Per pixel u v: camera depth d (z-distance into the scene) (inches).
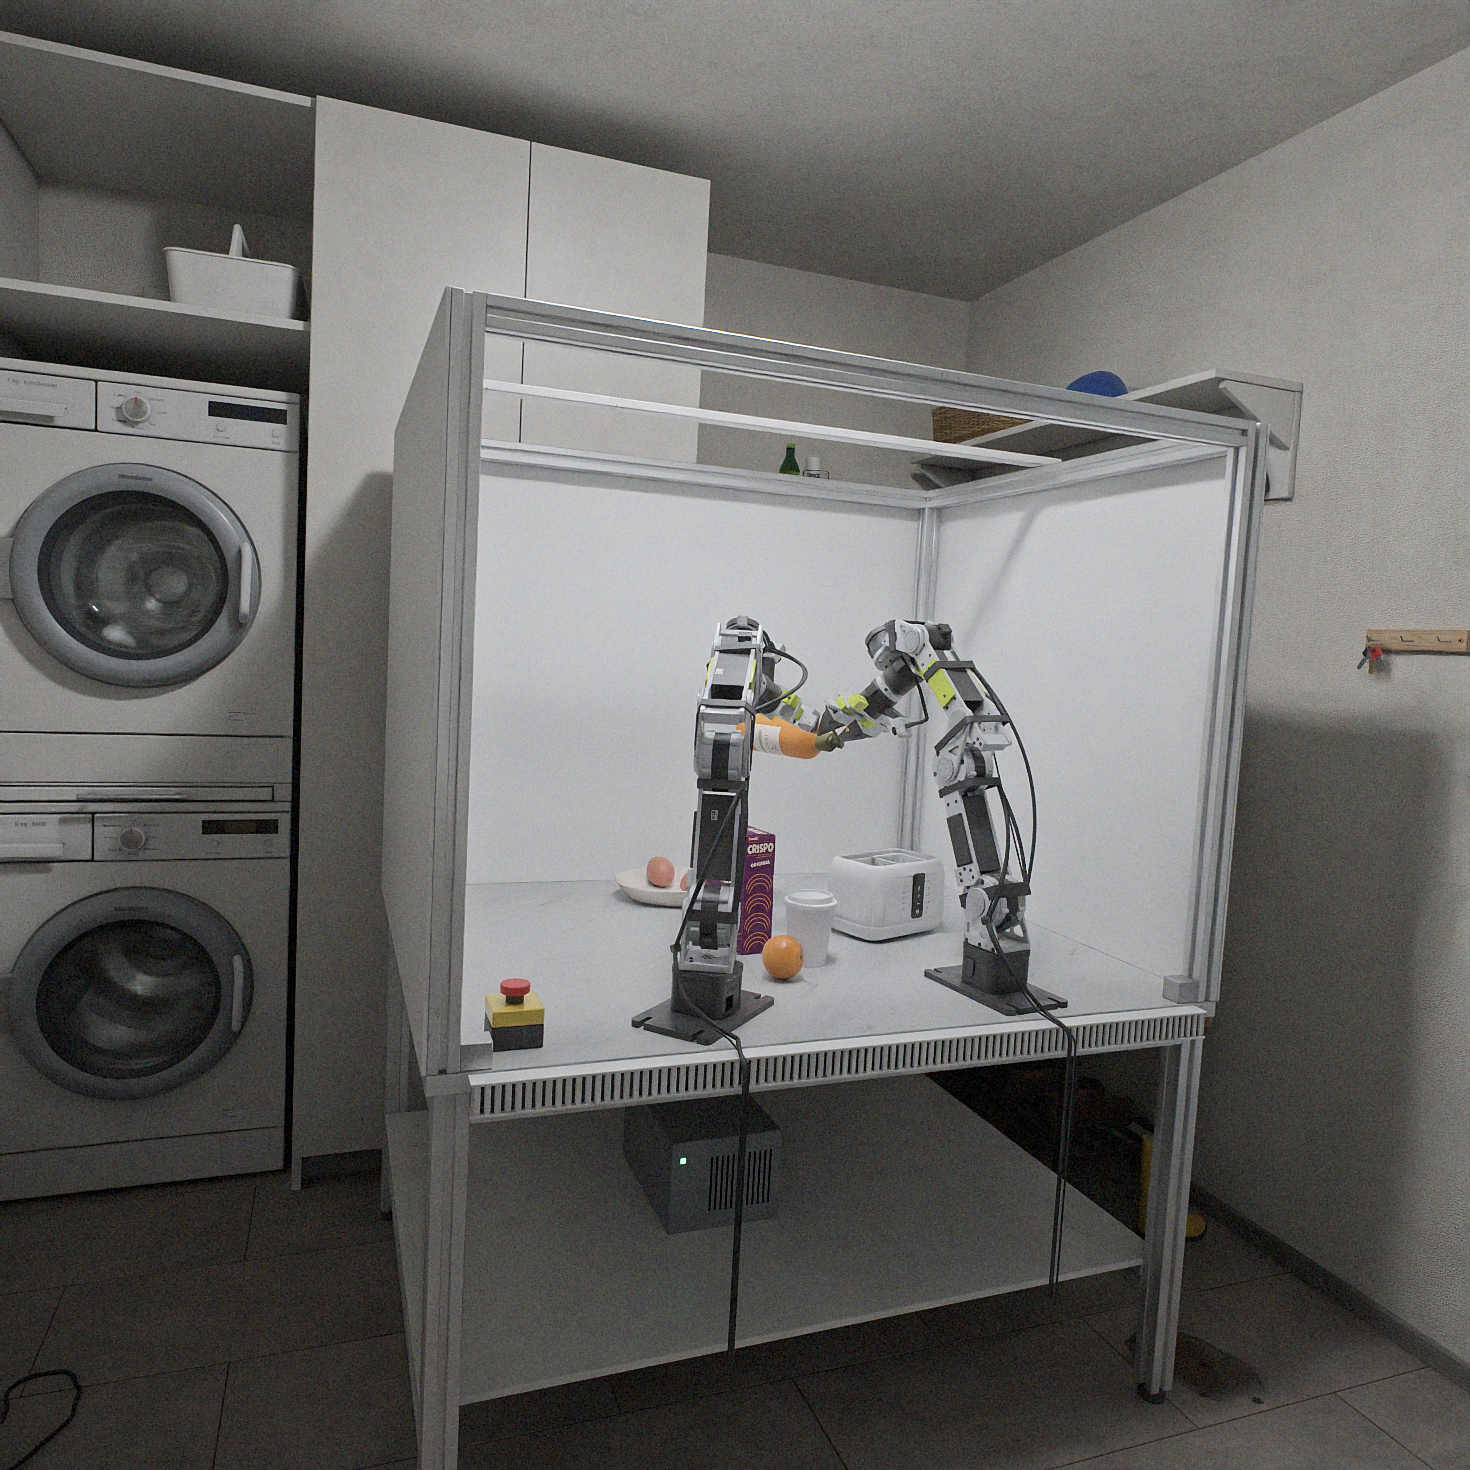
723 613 94.88
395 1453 62.50
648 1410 67.07
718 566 94.31
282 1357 70.12
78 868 85.32
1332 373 85.29
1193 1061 68.51
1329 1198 83.79
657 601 92.56
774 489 93.89
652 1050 54.97
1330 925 84.28
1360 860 81.95
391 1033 85.52
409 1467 61.51
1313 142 87.50
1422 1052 76.93
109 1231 83.35
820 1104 92.09
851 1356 73.25
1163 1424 68.27
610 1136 84.10
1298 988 86.94
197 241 104.86
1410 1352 76.76
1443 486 76.46
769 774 97.93
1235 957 93.08
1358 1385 73.12
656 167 101.61
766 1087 57.39
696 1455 63.57
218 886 89.05
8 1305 73.87
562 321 49.79
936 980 68.95
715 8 75.68
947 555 98.97
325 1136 90.38
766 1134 72.52
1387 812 79.94
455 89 88.96
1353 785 82.67
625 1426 65.60
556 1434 64.65
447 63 84.94
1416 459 78.43
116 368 102.07
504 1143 82.02
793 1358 72.72
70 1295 75.30
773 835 72.97
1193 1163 97.05
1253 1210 90.64
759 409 126.85
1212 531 69.36
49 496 80.88
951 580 98.24
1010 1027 61.59
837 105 88.25
